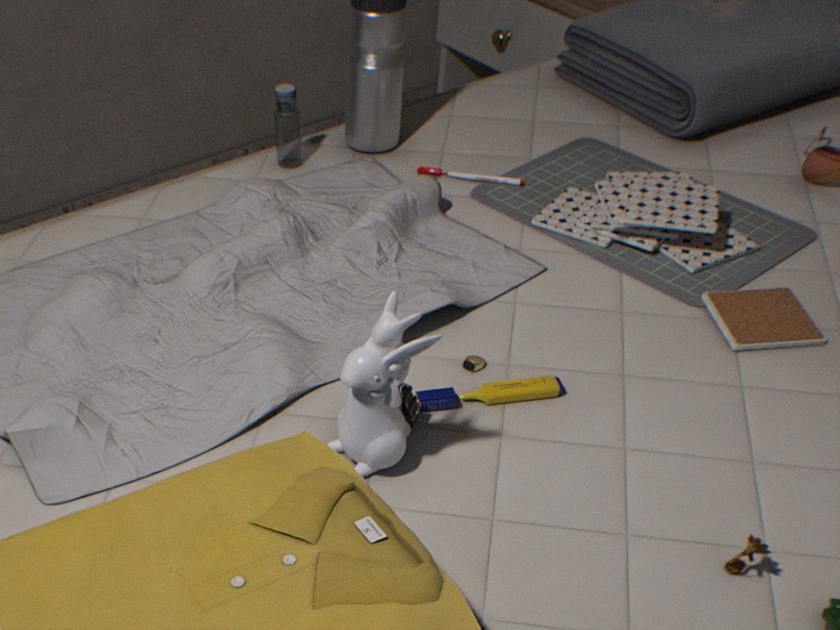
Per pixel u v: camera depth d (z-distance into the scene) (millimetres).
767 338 800
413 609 513
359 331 817
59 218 976
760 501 689
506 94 1127
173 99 1819
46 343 801
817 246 906
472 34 1595
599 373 787
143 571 527
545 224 920
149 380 783
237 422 738
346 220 940
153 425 746
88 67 1666
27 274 888
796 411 753
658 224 847
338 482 575
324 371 787
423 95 2183
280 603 513
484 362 789
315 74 1967
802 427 740
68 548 540
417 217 918
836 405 757
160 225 942
